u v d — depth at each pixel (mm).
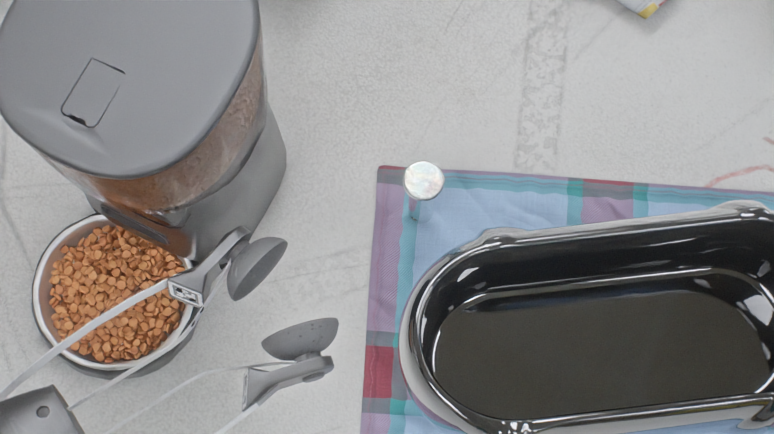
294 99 966
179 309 921
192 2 727
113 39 722
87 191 878
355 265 938
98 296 913
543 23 980
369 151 957
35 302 911
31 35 722
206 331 928
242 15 725
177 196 780
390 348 924
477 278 912
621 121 963
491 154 957
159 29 723
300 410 916
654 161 956
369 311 930
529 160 956
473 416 809
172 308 919
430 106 965
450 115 964
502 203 948
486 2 983
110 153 707
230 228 883
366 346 924
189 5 726
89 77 717
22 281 935
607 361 914
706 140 960
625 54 975
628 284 926
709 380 912
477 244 839
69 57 719
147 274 920
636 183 951
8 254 939
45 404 727
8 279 935
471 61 973
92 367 901
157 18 724
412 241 941
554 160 956
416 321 823
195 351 924
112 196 785
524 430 808
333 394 918
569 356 915
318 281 936
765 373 913
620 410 812
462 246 845
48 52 720
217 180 813
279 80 969
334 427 913
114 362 910
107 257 924
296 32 977
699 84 970
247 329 928
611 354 915
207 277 748
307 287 935
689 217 843
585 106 966
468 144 959
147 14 725
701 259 923
